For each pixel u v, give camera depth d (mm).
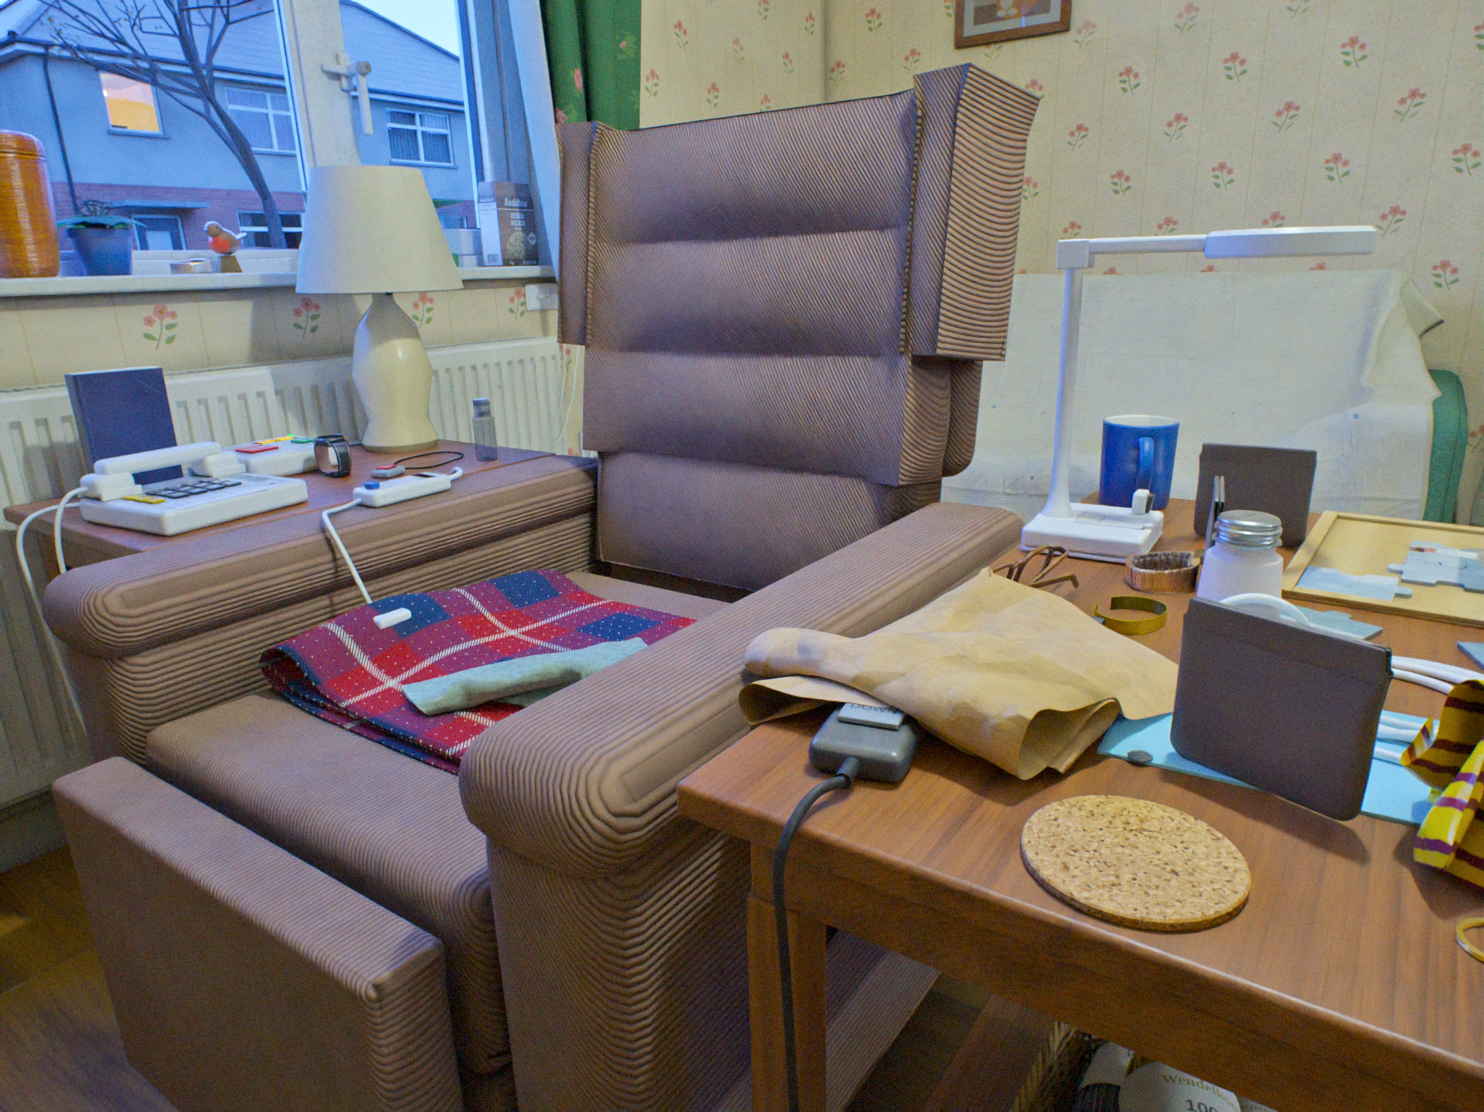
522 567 1355
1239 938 397
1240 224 2572
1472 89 2235
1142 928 404
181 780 899
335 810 789
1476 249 2305
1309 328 2244
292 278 1746
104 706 960
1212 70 2519
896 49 2980
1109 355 2474
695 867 645
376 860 734
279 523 1136
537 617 1167
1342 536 936
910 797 509
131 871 822
